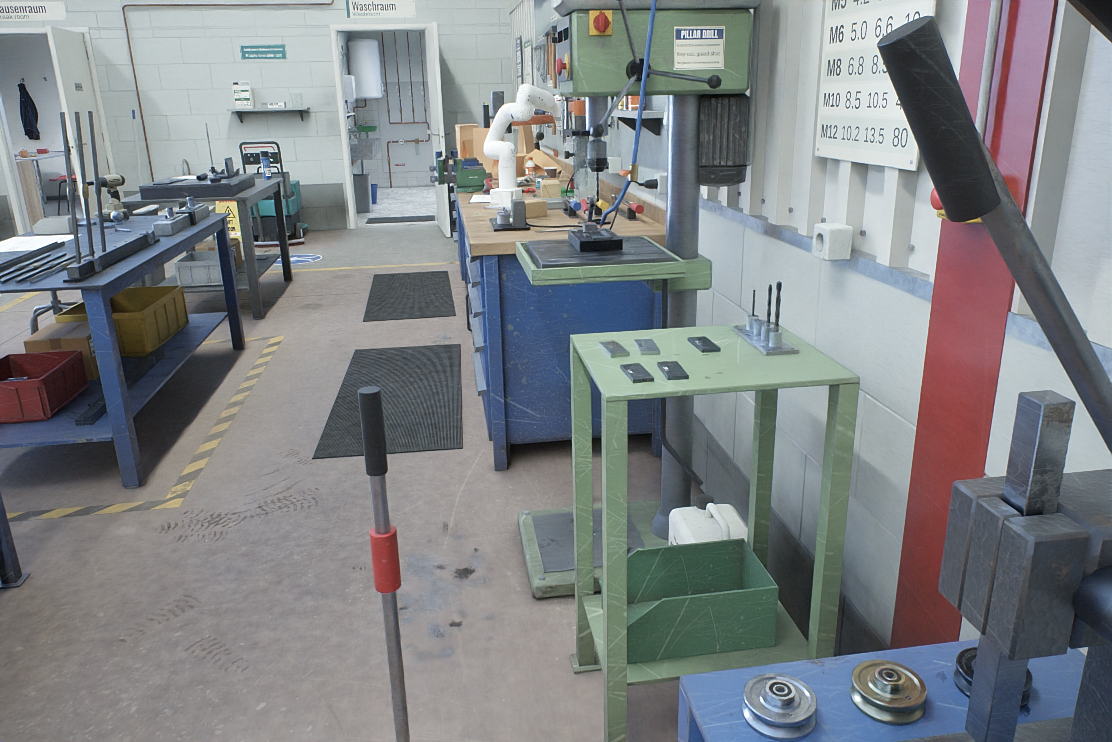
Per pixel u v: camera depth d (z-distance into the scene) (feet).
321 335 16.467
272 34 27.663
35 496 9.931
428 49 27.599
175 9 27.004
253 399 13.008
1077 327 1.643
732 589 6.503
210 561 8.440
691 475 7.281
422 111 42.554
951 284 4.650
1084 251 3.833
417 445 11.102
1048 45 3.806
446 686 6.574
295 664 6.869
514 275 9.734
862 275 5.648
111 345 9.522
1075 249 3.887
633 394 4.777
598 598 6.497
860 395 5.789
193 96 27.869
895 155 5.134
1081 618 2.042
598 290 9.950
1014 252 1.576
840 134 5.811
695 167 7.242
